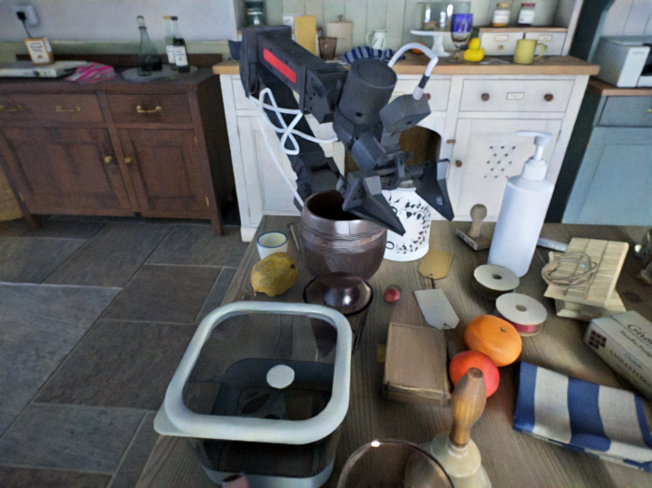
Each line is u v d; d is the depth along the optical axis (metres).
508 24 1.966
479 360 0.456
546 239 0.750
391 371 0.482
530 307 0.582
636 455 0.397
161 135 1.996
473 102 1.750
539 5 1.914
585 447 0.414
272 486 0.382
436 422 0.455
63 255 2.148
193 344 0.393
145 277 1.972
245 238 2.229
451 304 0.623
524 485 0.396
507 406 0.471
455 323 0.585
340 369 0.365
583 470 0.407
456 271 0.696
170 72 2.066
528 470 0.408
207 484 0.401
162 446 0.435
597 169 1.890
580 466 0.411
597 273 0.607
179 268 2.033
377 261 0.561
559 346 0.548
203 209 2.206
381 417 0.461
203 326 0.414
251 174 2.026
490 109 1.760
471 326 0.523
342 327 0.410
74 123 2.002
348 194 0.493
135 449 1.231
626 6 1.887
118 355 1.551
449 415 0.462
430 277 0.679
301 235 0.563
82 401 1.378
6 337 1.641
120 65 2.226
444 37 2.020
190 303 1.804
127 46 2.199
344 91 0.522
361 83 0.489
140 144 2.039
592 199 1.972
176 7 2.093
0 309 1.787
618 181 1.912
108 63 2.226
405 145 2.335
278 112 0.712
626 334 0.510
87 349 1.579
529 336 0.564
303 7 2.002
